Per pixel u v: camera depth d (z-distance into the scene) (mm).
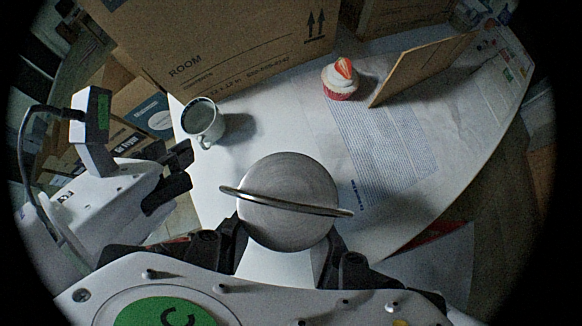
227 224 81
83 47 2096
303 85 340
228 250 73
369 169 285
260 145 314
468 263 298
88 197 77
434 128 291
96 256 61
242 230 91
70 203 66
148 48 176
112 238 76
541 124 623
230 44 241
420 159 279
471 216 801
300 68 353
